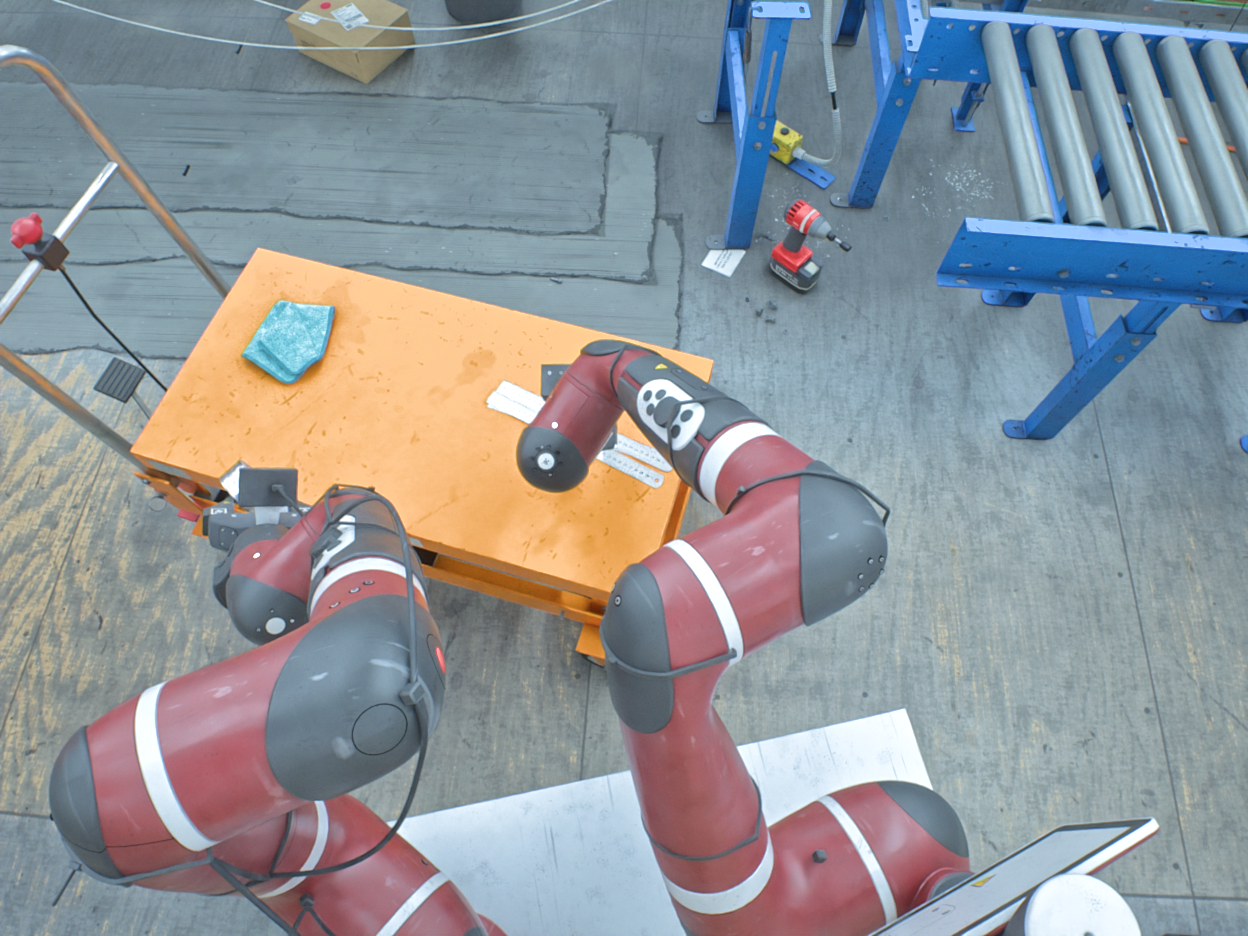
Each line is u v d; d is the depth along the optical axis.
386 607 0.528
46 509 1.825
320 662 0.472
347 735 0.462
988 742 1.631
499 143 2.340
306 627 0.511
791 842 0.790
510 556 1.236
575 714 1.646
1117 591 1.775
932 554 1.809
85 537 1.797
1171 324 2.101
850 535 0.599
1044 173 1.448
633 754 0.638
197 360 1.384
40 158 2.300
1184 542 1.829
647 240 2.187
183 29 2.567
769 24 1.588
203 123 2.367
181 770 0.444
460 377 1.375
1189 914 1.493
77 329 2.041
